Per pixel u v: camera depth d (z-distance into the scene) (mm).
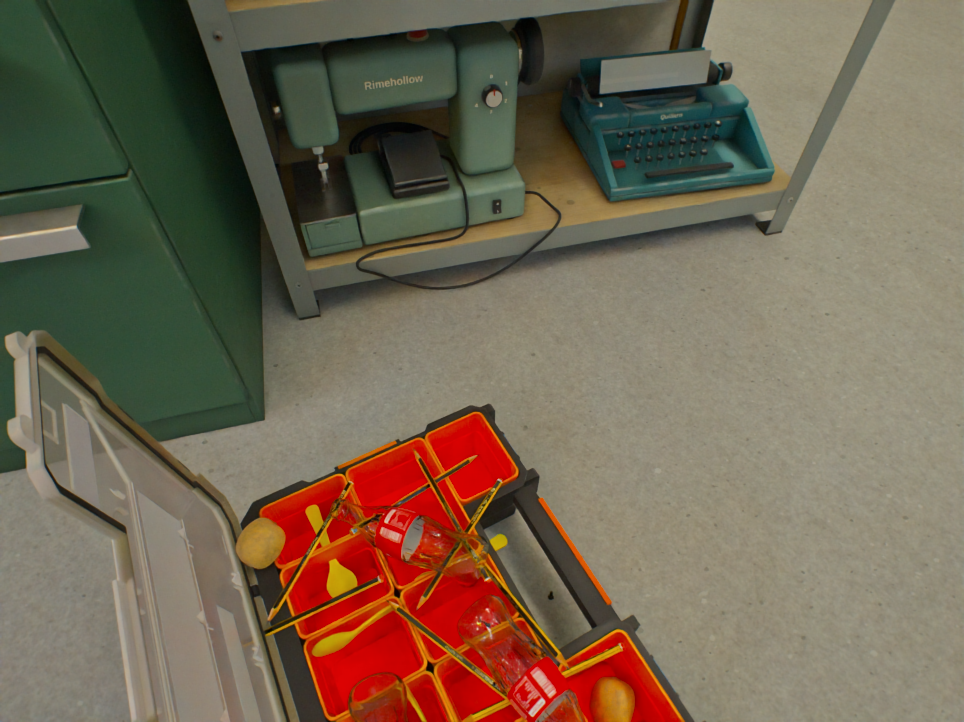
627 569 706
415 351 931
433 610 673
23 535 746
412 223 920
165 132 641
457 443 766
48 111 460
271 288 1029
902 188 1182
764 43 1618
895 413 840
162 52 690
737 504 757
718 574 700
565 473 790
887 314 963
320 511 719
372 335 954
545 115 1192
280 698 535
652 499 764
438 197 902
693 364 904
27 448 339
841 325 950
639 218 989
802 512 748
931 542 719
